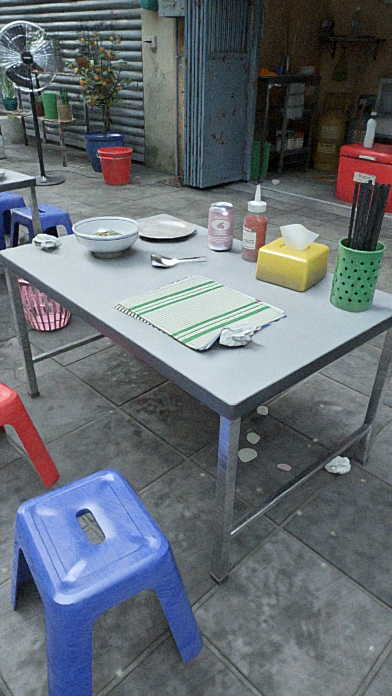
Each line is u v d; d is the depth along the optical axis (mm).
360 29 4113
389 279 2350
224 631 920
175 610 812
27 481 1229
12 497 1185
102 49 3659
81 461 1290
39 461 1174
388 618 947
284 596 981
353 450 1343
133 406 1491
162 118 4088
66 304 1074
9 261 1245
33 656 878
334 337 933
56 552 760
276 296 1083
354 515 1155
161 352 878
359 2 4046
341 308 1031
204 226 2999
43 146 5259
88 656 738
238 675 859
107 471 904
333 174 4306
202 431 1400
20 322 1386
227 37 3317
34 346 1784
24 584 994
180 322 958
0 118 5365
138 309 1002
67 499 847
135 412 1467
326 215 3240
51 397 1523
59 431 1391
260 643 903
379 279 2343
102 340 1822
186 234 1376
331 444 1362
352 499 1196
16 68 3448
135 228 1299
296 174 4281
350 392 1570
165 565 769
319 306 1045
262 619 941
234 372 827
